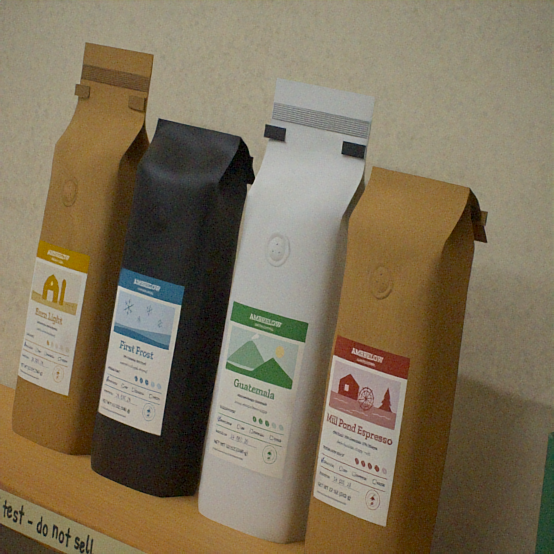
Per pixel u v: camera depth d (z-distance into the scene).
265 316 1.078
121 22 1.358
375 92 1.186
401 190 1.029
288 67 1.240
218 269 1.137
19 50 1.439
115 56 1.223
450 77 1.144
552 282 1.084
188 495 1.155
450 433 1.129
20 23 1.440
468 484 1.118
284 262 1.074
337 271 1.073
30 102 1.426
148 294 1.134
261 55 1.258
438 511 1.132
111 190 1.190
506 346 1.104
